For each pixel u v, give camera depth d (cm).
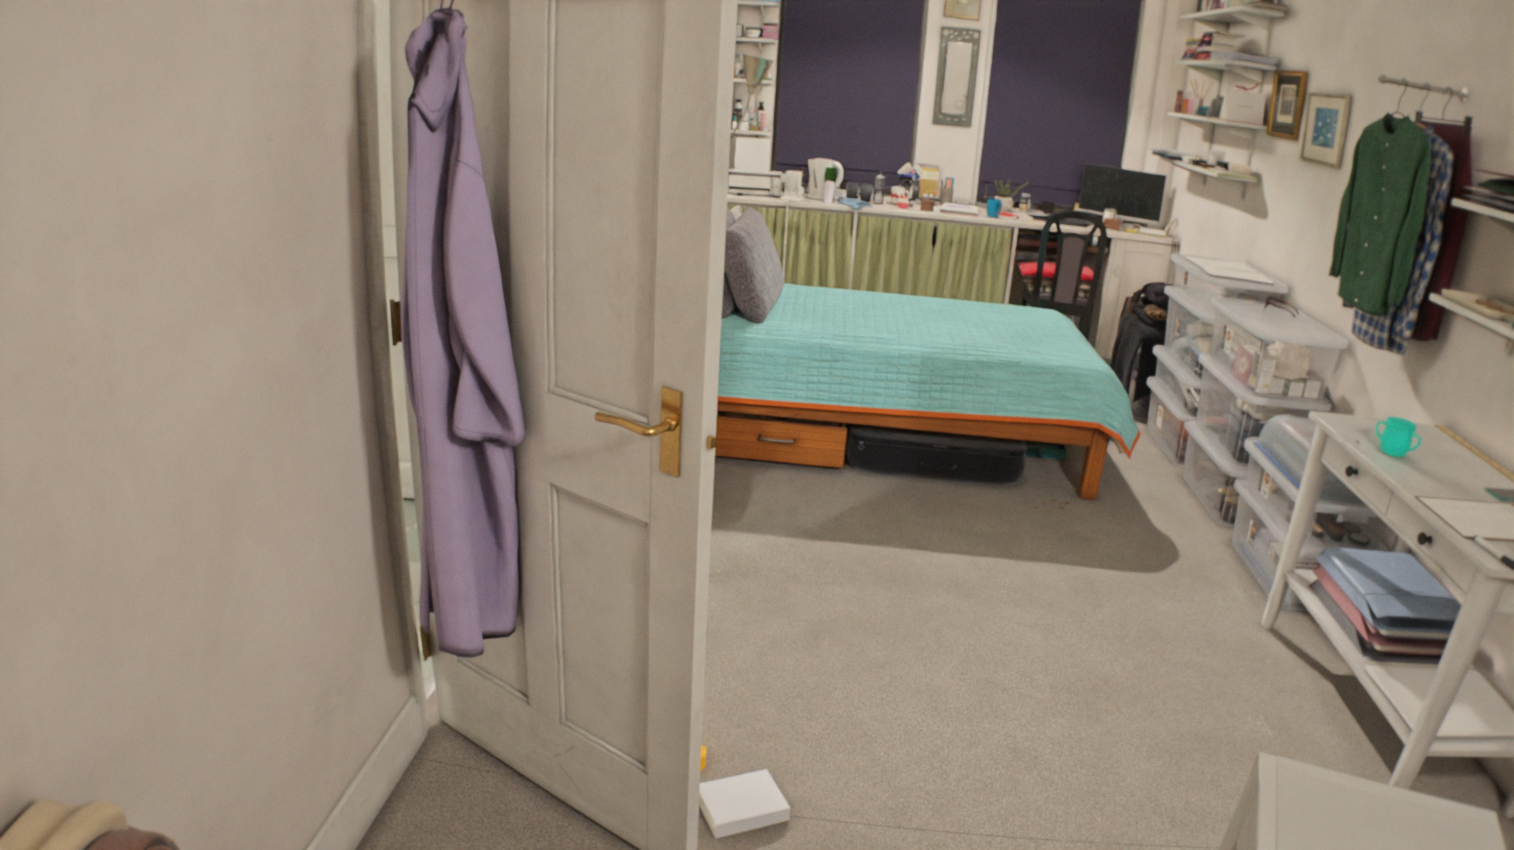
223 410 136.0
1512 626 217.1
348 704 183.8
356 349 177.0
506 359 163.3
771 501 358.7
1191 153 470.5
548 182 154.4
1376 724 237.0
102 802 93.0
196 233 124.7
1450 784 211.5
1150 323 457.6
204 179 124.8
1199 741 232.2
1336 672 261.6
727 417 383.3
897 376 363.4
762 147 568.5
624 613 174.0
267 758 153.4
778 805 203.2
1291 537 273.2
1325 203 348.4
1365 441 241.6
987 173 586.7
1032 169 582.0
